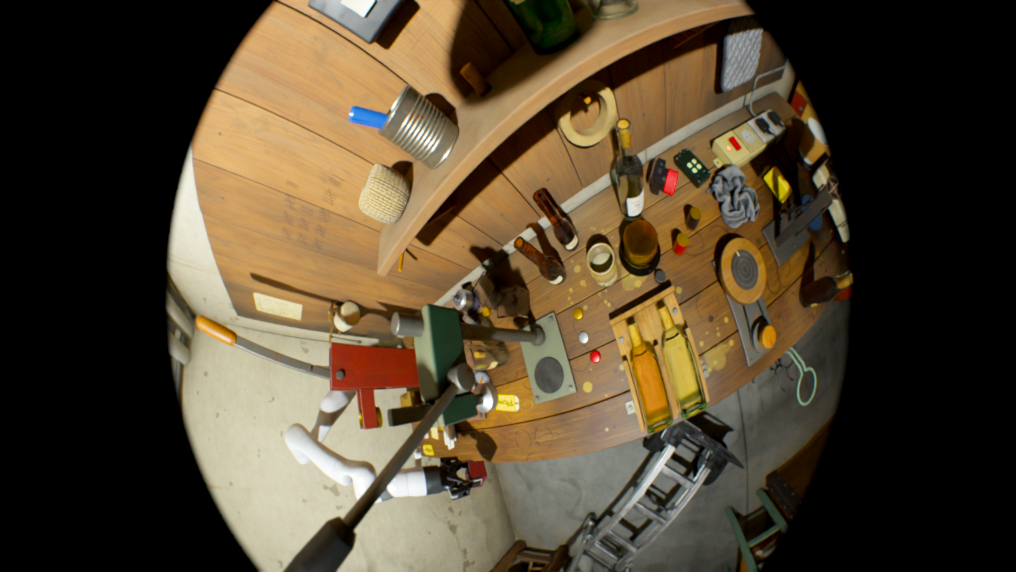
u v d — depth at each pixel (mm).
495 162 370
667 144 425
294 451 291
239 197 137
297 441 302
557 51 149
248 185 141
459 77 215
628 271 470
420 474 398
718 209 329
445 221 465
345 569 329
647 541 557
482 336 365
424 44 158
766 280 231
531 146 357
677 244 366
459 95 240
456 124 236
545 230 646
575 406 499
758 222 248
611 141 372
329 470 298
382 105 206
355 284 529
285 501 305
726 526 372
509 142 339
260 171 146
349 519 77
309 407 643
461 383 235
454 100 244
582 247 563
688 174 374
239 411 288
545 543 1099
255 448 296
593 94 273
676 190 412
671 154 417
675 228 407
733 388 261
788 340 168
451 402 236
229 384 278
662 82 236
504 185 428
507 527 1266
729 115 275
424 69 188
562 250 600
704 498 573
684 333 356
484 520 1155
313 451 310
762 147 197
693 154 356
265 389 458
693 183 373
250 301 328
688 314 367
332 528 61
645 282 445
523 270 672
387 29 120
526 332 509
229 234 157
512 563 979
